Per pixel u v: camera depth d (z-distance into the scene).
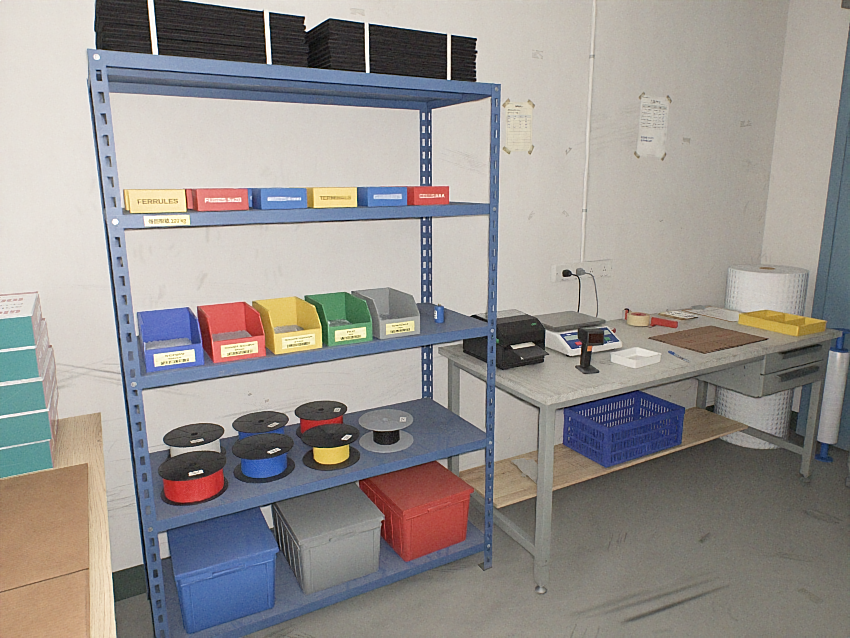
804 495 2.893
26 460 1.584
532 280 2.862
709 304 3.541
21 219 1.846
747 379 2.726
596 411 3.091
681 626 2.050
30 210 1.853
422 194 2.012
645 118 3.024
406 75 1.898
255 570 1.913
